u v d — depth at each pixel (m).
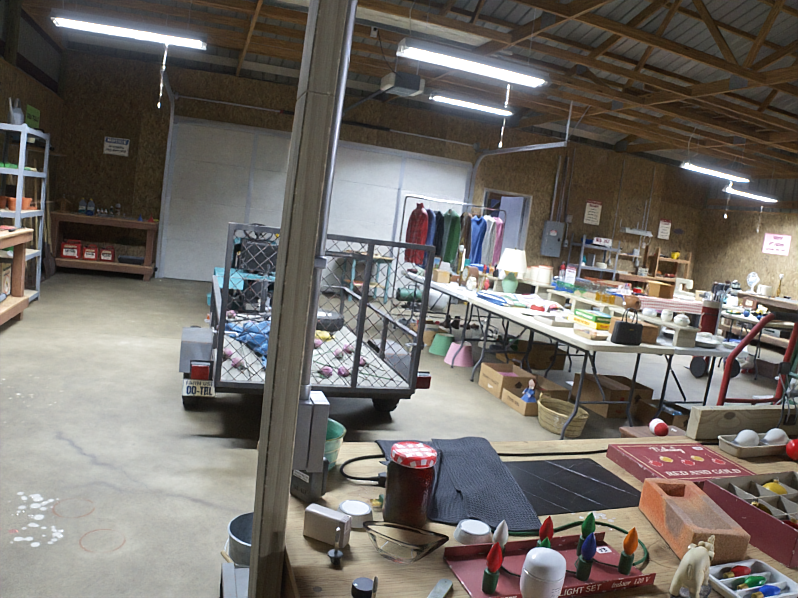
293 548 0.833
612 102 7.720
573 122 10.656
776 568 0.910
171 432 3.234
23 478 2.441
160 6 5.832
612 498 1.134
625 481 1.230
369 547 0.865
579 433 4.098
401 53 4.397
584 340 3.754
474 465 1.196
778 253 10.208
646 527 1.023
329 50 0.737
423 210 7.259
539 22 5.103
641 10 7.356
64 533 2.103
